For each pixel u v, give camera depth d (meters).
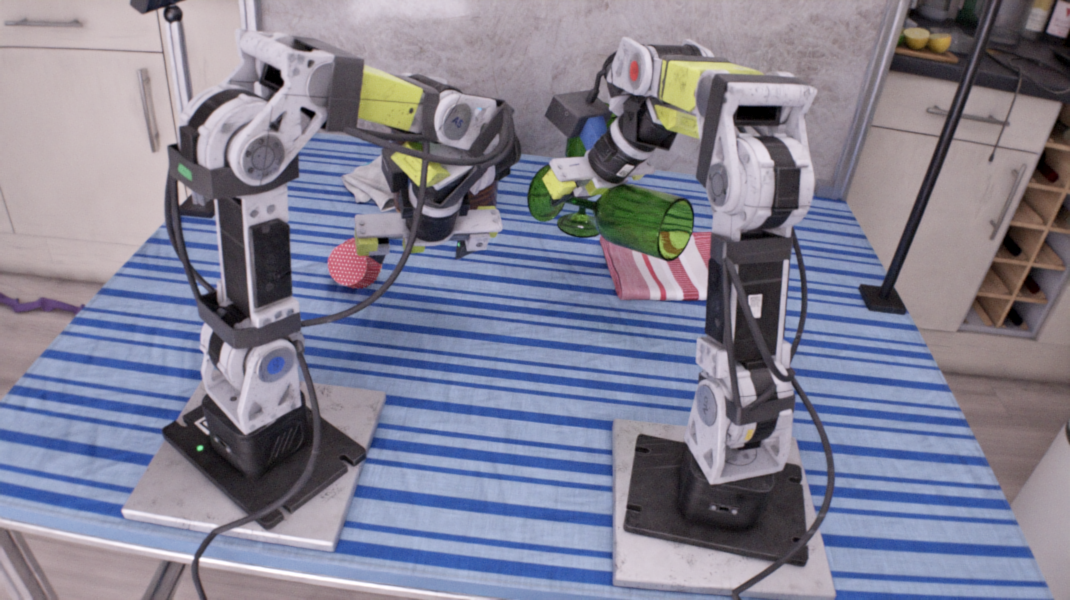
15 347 1.840
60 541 1.393
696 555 0.684
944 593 0.681
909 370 0.972
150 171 1.884
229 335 0.617
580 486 0.758
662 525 0.699
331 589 1.396
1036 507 1.423
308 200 1.188
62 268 2.090
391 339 0.921
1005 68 1.668
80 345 0.850
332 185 1.237
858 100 1.293
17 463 0.694
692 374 0.923
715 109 0.596
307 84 0.545
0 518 0.684
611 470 0.780
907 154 1.764
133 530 0.652
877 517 0.756
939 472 0.818
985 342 2.093
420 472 0.752
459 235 0.836
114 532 0.655
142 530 0.654
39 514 0.652
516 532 0.703
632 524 0.697
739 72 0.646
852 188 1.826
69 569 1.345
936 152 0.956
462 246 0.882
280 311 0.632
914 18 2.011
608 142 0.822
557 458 0.787
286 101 0.539
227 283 0.640
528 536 0.701
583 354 0.934
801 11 1.220
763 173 0.577
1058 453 1.384
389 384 0.855
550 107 0.866
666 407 0.869
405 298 0.994
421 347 0.915
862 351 0.997
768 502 0.733
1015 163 1.756
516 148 0.783
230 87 0.551
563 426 0.827
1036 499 1.427
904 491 0.790
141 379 0.815
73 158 1.867
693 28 1.252
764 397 0.628
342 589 1.399
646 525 0.697
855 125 1.301
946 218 1.858
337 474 0.712
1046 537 1.396
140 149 1.847
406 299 0.993
